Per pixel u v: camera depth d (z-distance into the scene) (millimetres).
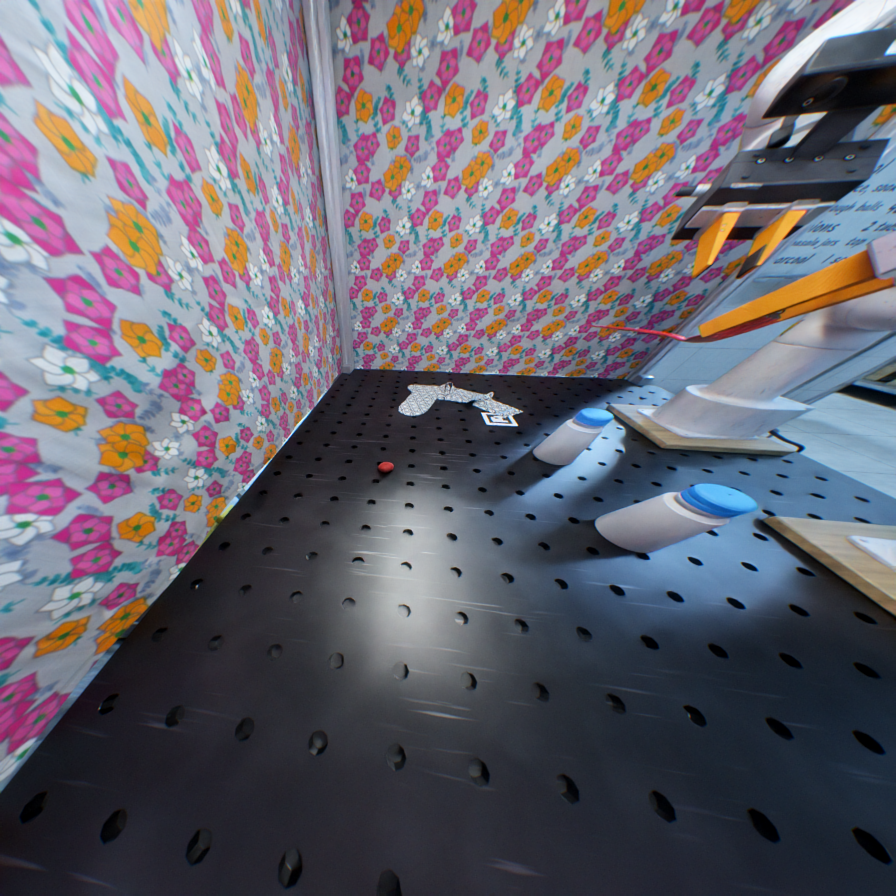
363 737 156
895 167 1075
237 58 232
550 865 122
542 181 419
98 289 154
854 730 158
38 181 124
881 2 187
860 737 160
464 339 658
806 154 224
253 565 248
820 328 308
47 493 143
